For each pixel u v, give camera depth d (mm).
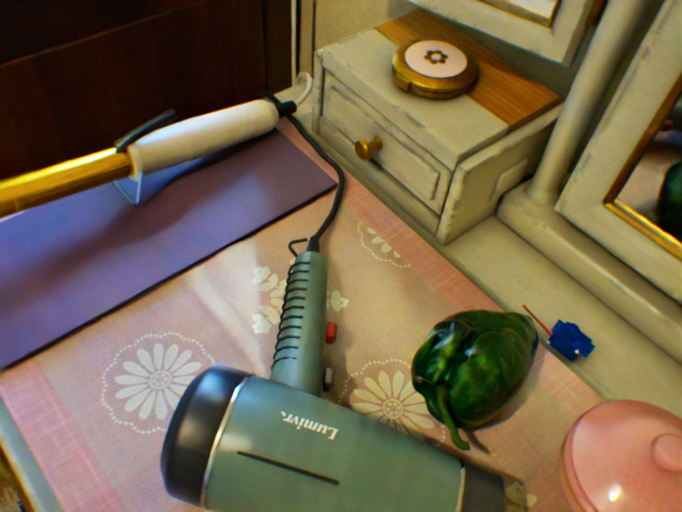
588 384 476
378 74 534
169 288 505
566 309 517
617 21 420
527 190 552
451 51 530
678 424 396
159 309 492
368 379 466
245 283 513
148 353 468
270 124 594
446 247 550
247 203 555
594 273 513
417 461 356
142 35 685
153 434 431
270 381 383
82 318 474
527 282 532
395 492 344
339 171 584
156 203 549
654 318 488
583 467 380
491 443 442
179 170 575
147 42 694
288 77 873
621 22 419
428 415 452
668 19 389
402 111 507
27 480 409
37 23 611
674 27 389
